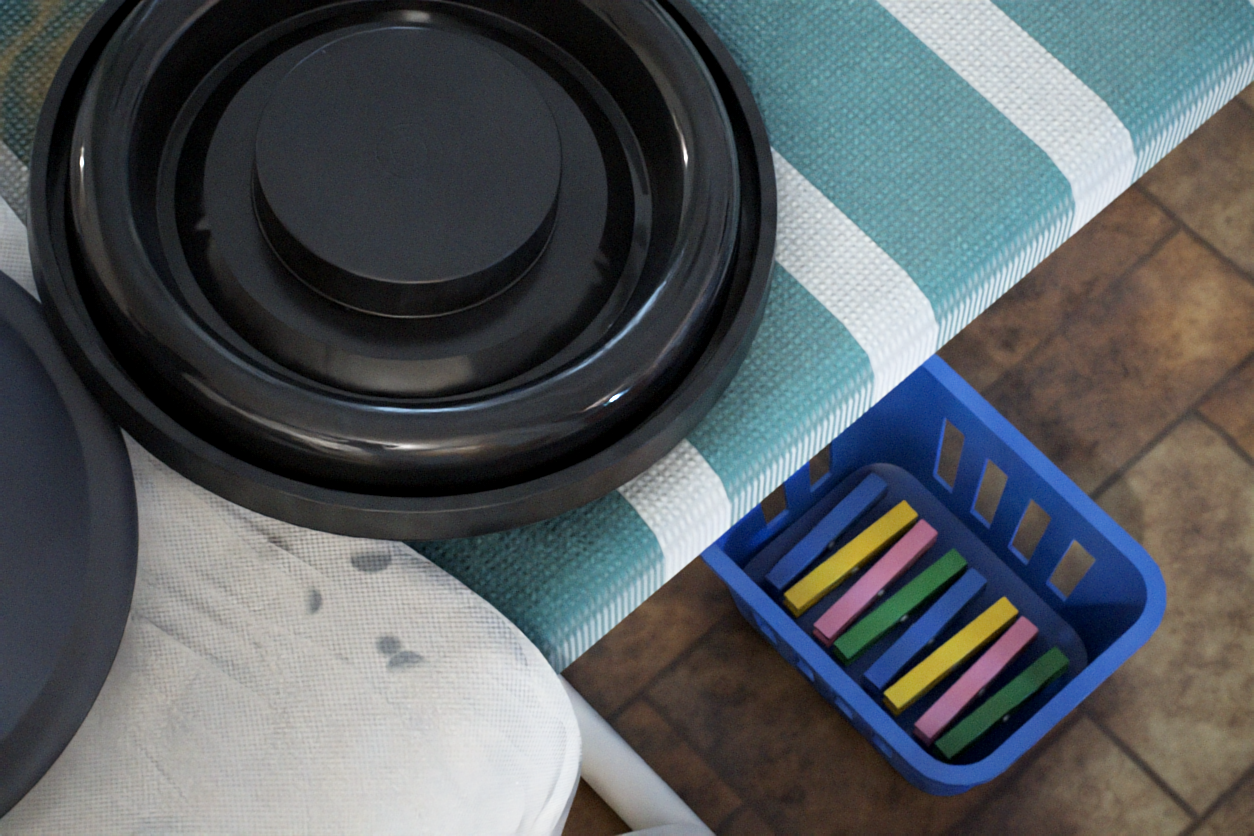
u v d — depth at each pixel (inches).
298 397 21.51
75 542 21.52
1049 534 58.44
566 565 22.26
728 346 22.33
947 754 58.30
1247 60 24.20
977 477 59.24
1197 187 63.70
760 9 24.06
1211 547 60.56
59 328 22.12
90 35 23.09
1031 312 62.62
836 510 60.29
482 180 22.37
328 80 22.65
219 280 22.37
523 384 21.80
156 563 22.17
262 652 21.80
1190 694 59.36
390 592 21.97
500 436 21.55
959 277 23.24
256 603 21.99
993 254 23.36
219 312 22.34
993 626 59.30
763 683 59.55
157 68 22.75
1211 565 60.41
